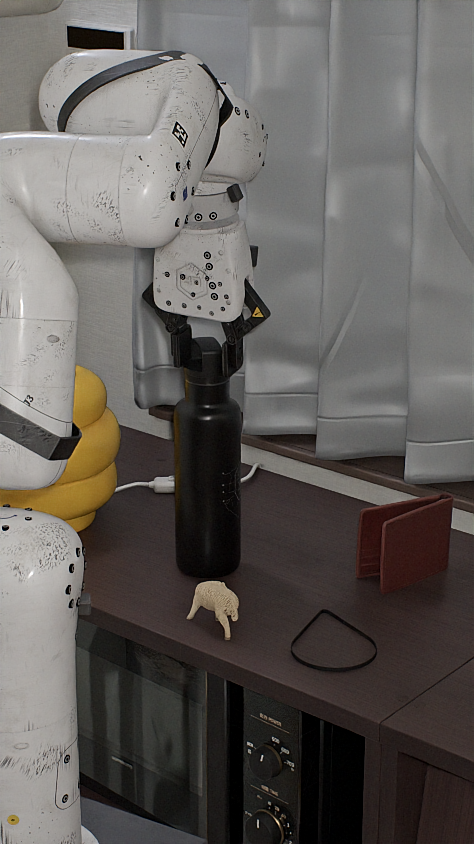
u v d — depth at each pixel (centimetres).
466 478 206.5
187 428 181.6
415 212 194.6
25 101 229.2
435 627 176.9
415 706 161.7
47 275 122.8
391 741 158.6
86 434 192.8
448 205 193.6
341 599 183.0
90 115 134.2
